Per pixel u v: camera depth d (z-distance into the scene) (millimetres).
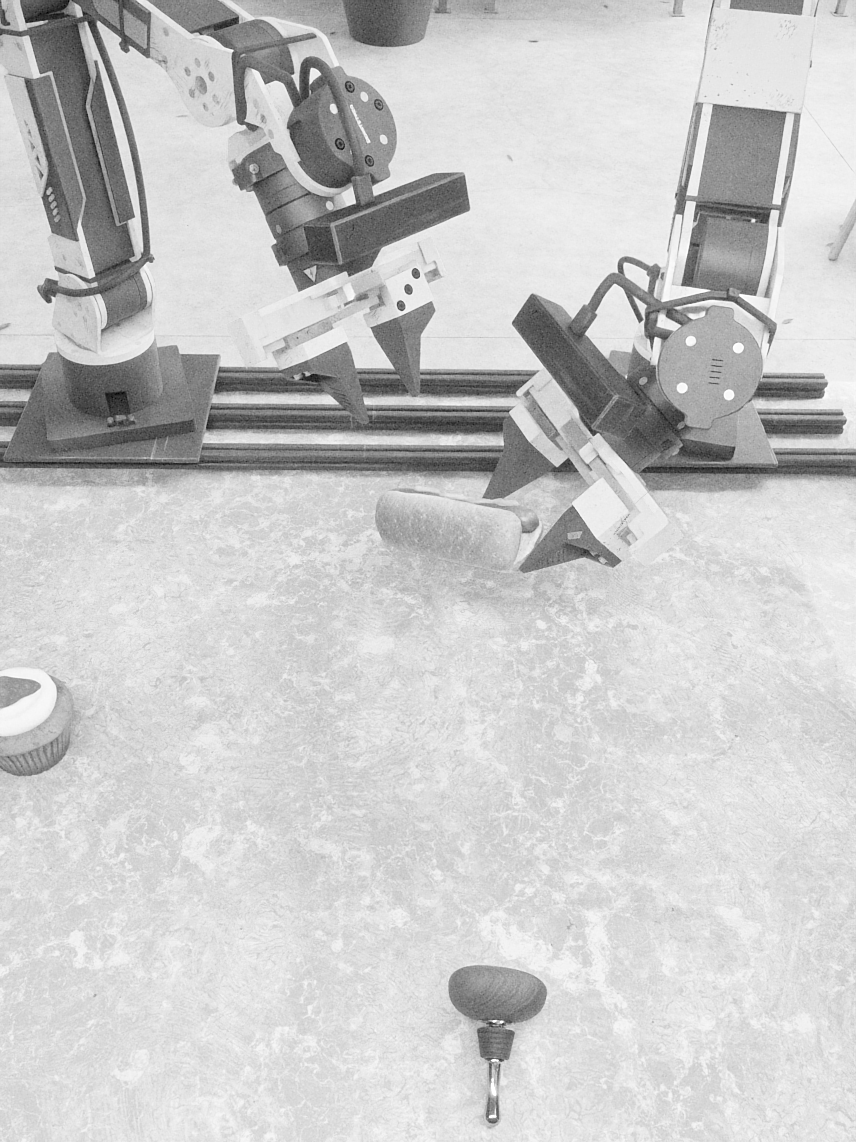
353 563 981
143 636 909
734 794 809
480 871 757
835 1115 644
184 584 956
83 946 709
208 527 1011
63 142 889
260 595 948
